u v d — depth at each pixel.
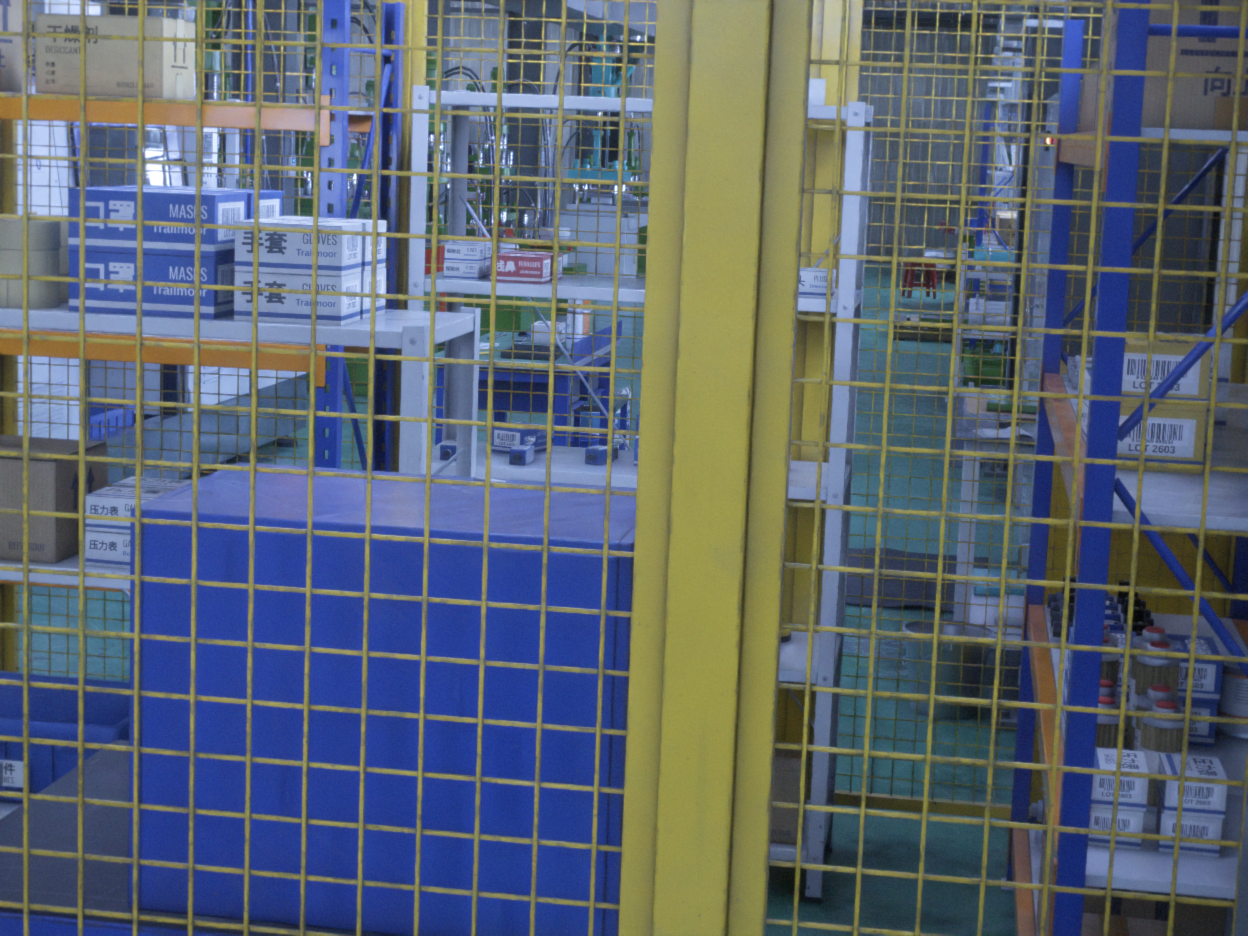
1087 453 3.012
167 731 1.949
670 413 1.740
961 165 31.483
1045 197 8.439
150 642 1.940
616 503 2.050
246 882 1.867
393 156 5.239
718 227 1.698
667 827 1.773
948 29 31.241
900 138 1.692
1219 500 3.196
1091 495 3.020
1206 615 3.036
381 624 1.903
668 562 1.743
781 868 5.192
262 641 1.923
